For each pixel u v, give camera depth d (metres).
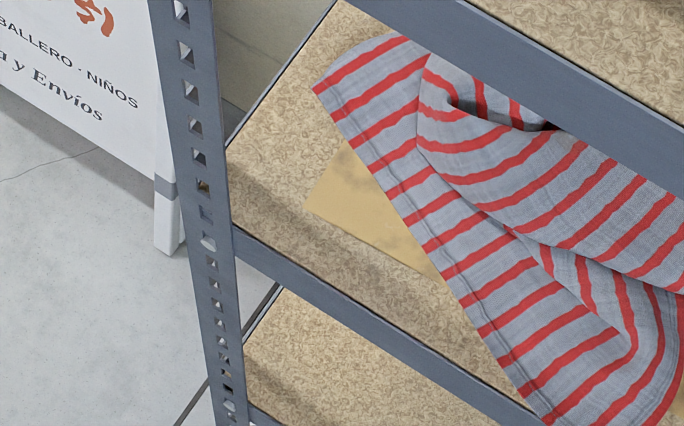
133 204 2.294
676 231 0.909
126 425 2.176
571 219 0.908
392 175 0.940
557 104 0.594
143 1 1.815
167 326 2.228
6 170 2.309
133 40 1.891
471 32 0.588
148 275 2.255
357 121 0.949
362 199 0.935
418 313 0.912
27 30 2.021
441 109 0.898
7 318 2.228
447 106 0.893
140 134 2.054
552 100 0.594
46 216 2.284
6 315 2.229
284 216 0.932
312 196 0.935
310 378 1.271
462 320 0.911
